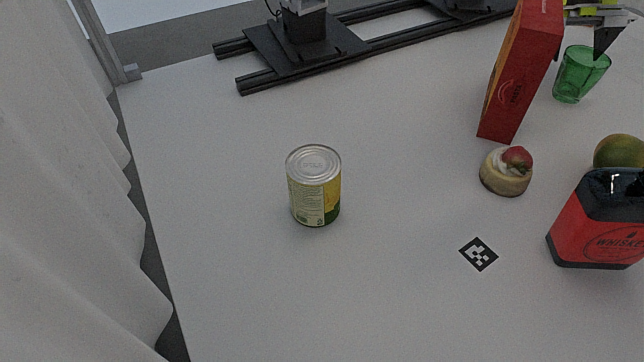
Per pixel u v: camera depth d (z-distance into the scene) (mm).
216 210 555
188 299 462
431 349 423
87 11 659
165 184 589
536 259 502
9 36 300
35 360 158
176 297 463
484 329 438
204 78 791
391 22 970
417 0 1012
